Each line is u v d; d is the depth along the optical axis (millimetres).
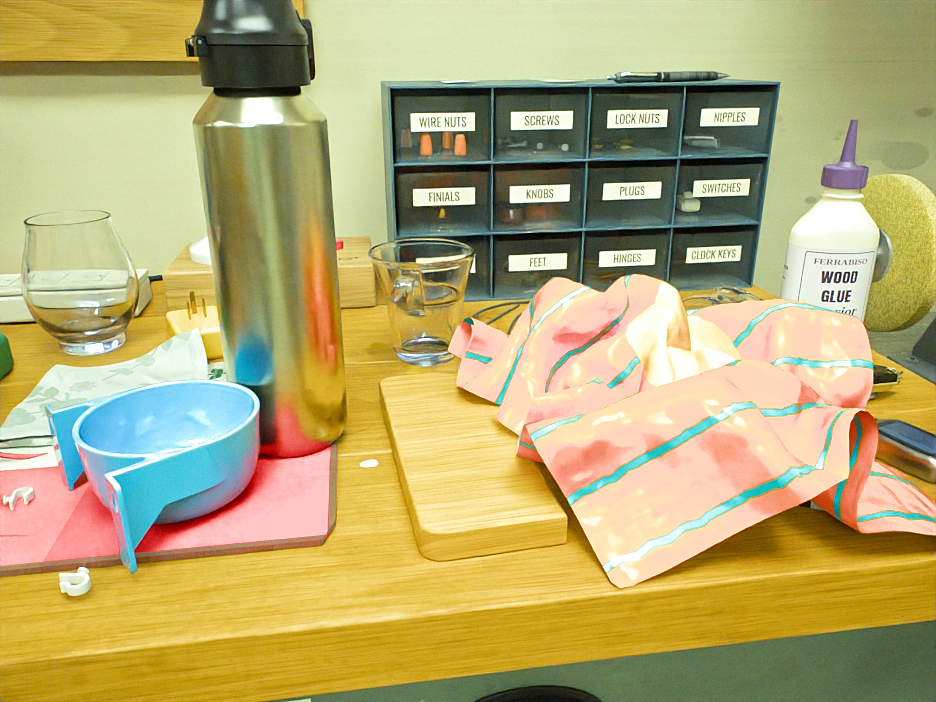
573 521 410
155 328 704
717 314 505
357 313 744
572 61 873
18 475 450
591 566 374
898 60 933
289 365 442
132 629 334
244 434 401
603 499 381
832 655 443
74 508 417
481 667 359
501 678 410
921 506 396
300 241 421
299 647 338
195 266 738
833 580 374
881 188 714
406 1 824
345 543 392
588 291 468
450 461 435
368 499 431
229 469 397
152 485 367
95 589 360
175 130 834
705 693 439
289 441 459
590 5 854
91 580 366
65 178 834
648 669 425
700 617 369
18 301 705
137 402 445
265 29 385
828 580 373
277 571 371
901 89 947
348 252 789
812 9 895
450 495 402
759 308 482
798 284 612
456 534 373
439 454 443
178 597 354
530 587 359
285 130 398
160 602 351
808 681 448
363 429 512
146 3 761
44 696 326
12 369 613
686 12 873
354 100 852
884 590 381
